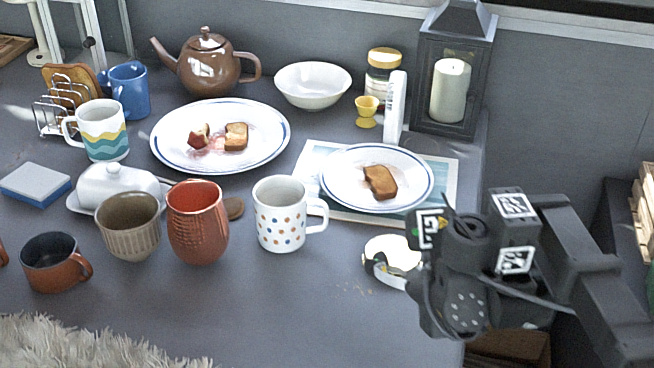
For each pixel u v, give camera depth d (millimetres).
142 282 884
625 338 437
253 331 818
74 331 811
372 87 1245
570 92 1237
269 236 914
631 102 1215
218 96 1293
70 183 1046
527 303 544
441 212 660
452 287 565
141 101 1211
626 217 1218
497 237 537
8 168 1098
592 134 1278
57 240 903
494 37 1173
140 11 1390
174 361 777
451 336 589
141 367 700
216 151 1139
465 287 566
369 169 1074
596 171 1327
